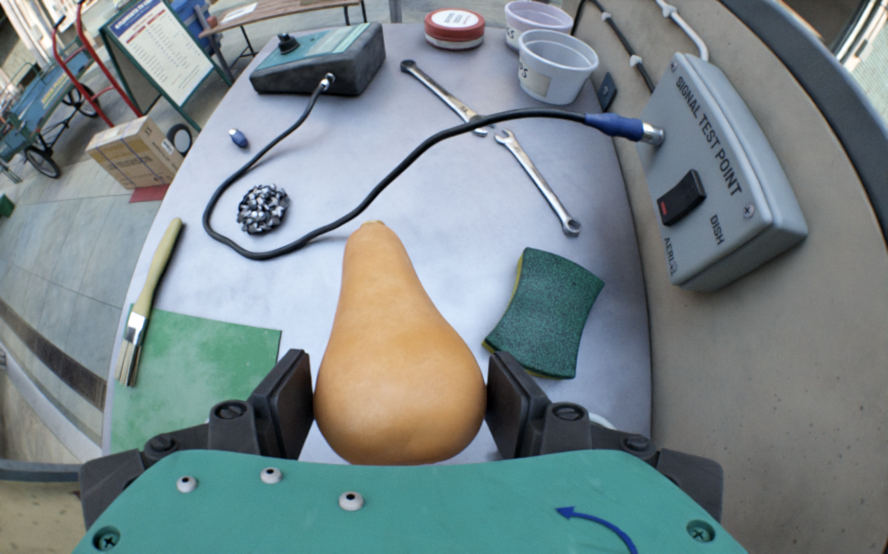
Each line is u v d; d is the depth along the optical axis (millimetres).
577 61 341
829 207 75
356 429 87
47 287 1036
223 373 222
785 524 56
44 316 958
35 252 1142
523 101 349
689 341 190
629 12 252
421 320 113
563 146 320
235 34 1982
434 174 301
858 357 51
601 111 349
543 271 232
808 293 89
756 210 98
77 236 1183
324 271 261
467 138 321
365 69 336
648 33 227
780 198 93
